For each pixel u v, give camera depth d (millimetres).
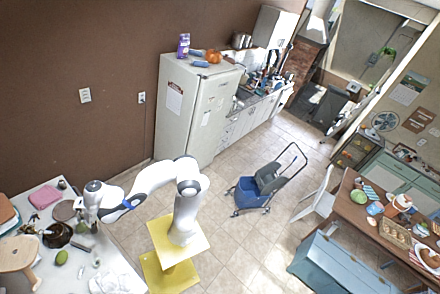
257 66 3704
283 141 3950
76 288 947
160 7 1626
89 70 1485
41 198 1205
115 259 1088
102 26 1377
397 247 1723
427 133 2776
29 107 1306
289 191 2994
